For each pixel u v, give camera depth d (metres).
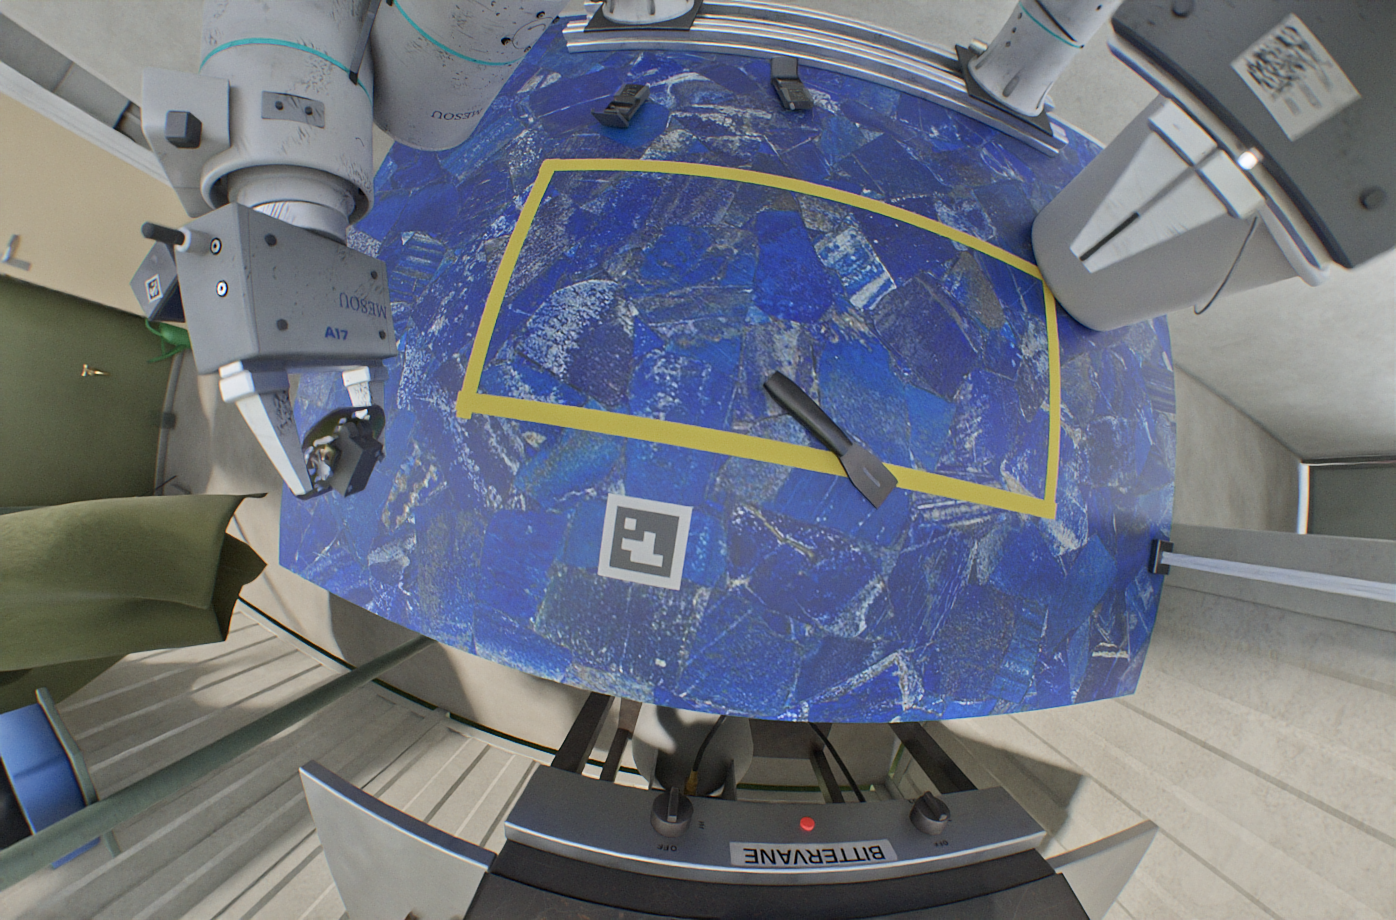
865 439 0.352
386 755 0.739
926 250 0.359
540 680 1.064
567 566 0.349
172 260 0.073
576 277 0.357
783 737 0.947
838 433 0.337
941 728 0.898
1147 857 0.230
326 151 0.094
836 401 0.353
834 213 0.359
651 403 0.353
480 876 0.210
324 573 0.347
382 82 0.114
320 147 0.091
